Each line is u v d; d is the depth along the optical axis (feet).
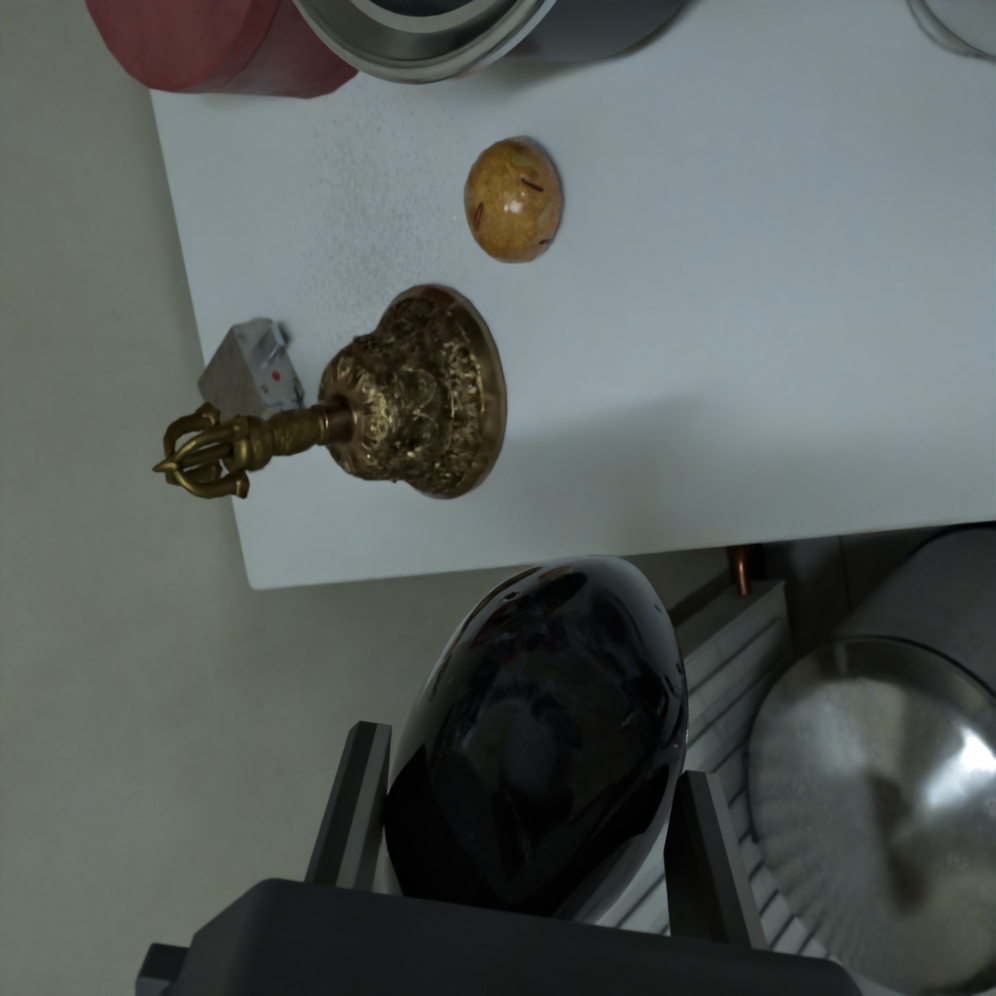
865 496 1.242
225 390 1.887
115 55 1.608
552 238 1.472
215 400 1.913
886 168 1.159
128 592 1.961
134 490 1.988
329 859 0.573
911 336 1.174
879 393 1.209
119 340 1.989
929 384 1.170
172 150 2.021
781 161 1.235
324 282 1.803
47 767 1.816
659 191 1.348
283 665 2.224
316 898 0.494
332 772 2.304
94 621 1.904
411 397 1.489
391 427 1.473
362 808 0.619
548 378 1.521
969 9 1.039
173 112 1.997
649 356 1.403
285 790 2.202
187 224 2.033
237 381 1.859
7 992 1.733
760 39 1.225
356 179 1.706
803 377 1.266
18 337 1.838
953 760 2.433
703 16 1.266
